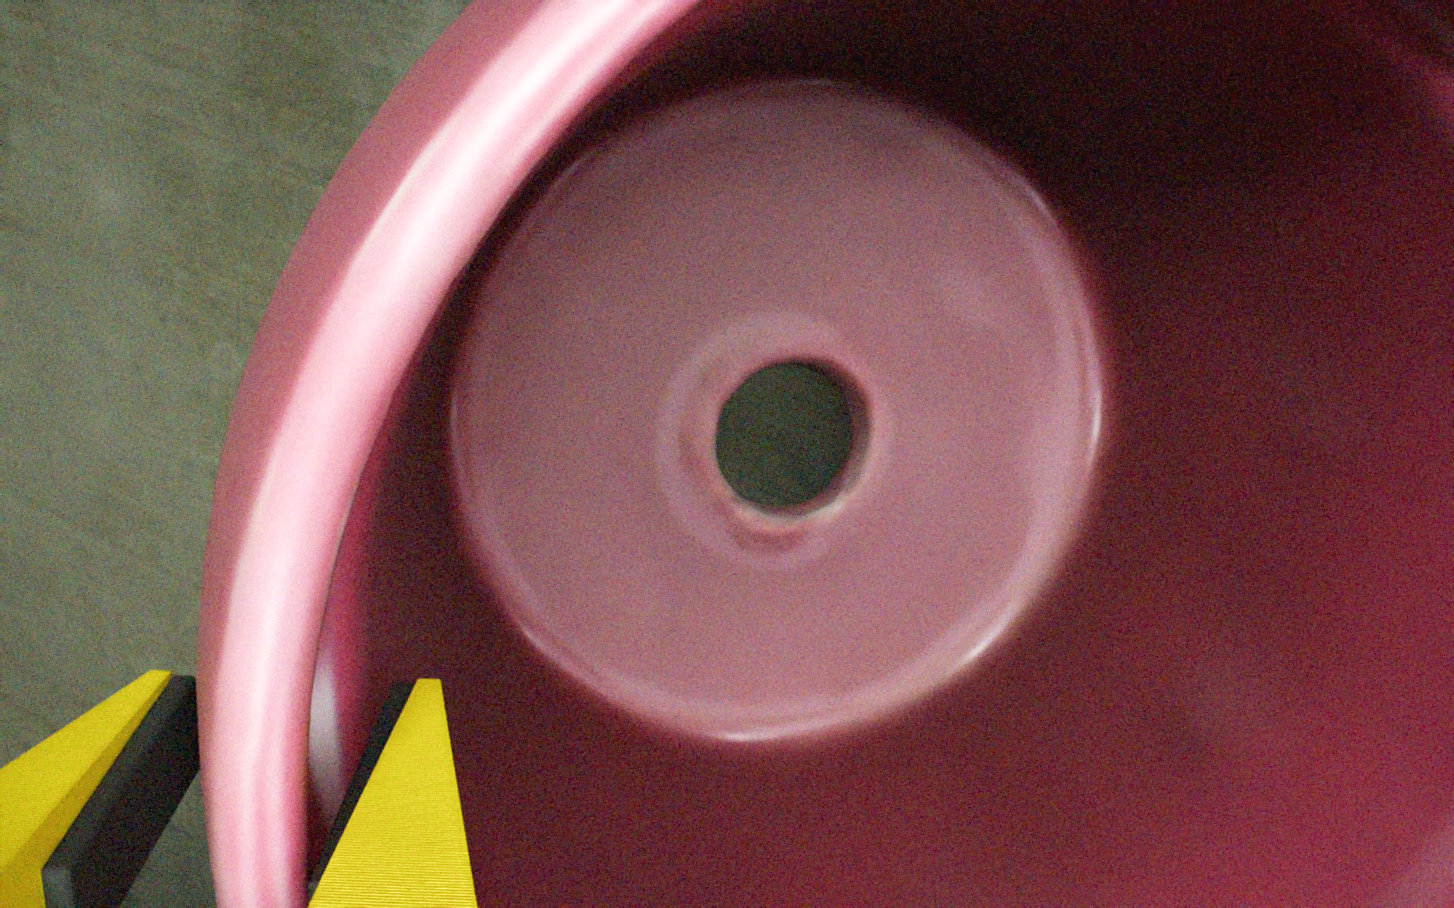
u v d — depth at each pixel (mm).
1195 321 230
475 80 112
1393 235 189
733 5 148
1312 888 201
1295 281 209
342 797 152
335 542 115
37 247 447
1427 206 181
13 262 453
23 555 481
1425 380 196
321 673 149
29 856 115
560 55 110
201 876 484
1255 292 217
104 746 131
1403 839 196
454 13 372
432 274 112
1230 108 194
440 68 124
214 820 117
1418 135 173
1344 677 210
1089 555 250
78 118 429
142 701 140
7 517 480
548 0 112
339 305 112
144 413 444
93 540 466
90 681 482
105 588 469
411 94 127
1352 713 208
